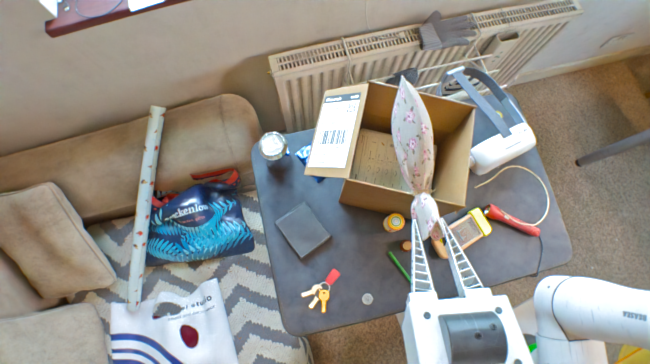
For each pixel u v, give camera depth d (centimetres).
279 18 84.4
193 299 100.8
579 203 157.6
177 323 93.9
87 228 109.4
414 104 34.3
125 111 103.7
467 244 77.5
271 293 103.1
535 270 78.2
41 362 80.2
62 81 81.8
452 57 107.3
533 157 85.5
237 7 76.7
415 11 95.8
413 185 37.9
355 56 91.6
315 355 139.8
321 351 140.3
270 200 82.0
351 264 78.4
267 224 80.5
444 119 69.1
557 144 165.3
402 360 139.5
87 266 91.9
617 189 159.6
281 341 98.8
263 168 83.9
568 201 157.8
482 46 105.0
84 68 80.0
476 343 23.6
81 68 79.7
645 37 159.4
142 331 96.6
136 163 93.0
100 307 99.9
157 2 64.5
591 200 158.0
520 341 24.9
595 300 55.2
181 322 94.4
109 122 106.8
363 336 142.0
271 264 78.3
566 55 156.4
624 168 162.5
